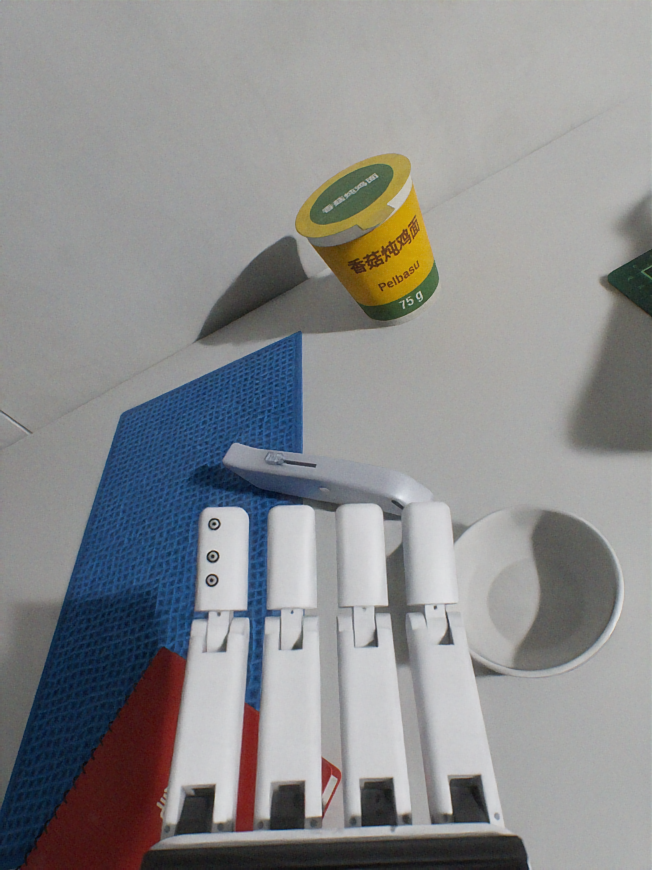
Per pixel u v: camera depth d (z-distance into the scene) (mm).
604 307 388
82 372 655
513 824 241
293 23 458
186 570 421
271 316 595
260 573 386
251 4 446
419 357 447
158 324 626
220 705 141
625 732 242
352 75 488
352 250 421
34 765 378
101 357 645
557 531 291
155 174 520
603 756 240
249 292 614
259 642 352
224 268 592
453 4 464
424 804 261
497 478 346
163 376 627
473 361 416
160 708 341
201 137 505
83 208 532
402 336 472
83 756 363
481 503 341
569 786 240
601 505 306
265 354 550
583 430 338
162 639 391
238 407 517
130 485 523
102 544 489
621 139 493
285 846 111
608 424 333
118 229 550
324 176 542
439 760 133
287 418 474
